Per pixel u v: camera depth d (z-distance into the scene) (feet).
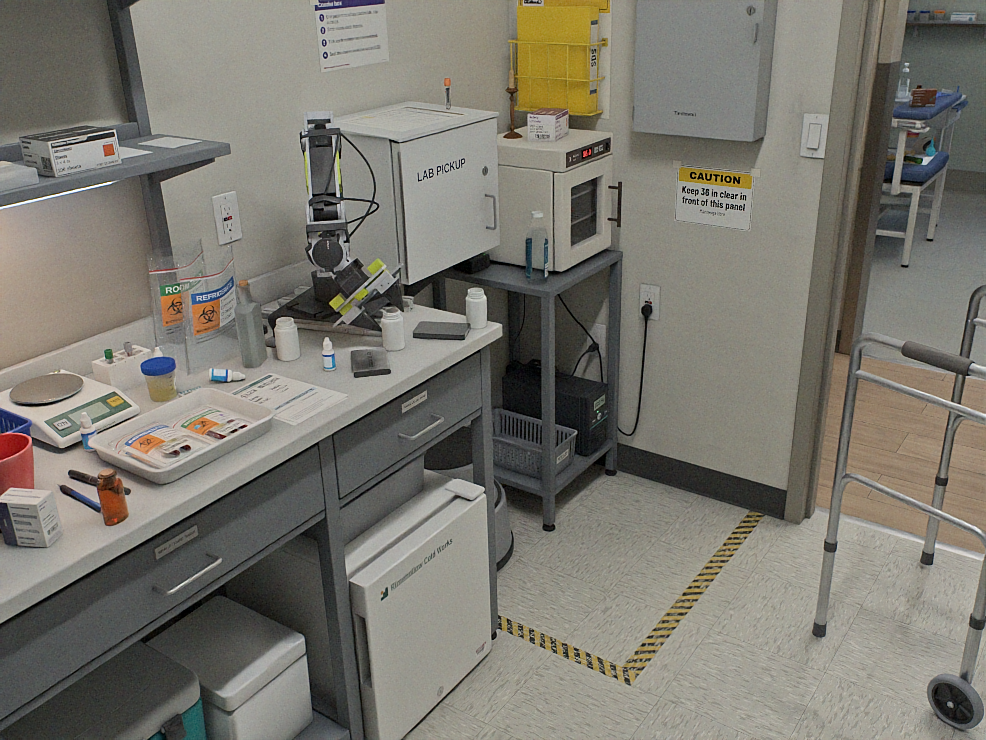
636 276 10.121
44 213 6.241
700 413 10.262
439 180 7.925
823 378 9.469
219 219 7.376
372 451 6.509
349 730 7.015
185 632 6.881
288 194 7.924
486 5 9.550
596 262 9.702
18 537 4.758
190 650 6.705
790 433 9.740
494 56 9.834
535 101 9.859
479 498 7.615
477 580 7.844
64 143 5.395
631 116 9.519
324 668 7.249
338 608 6.576
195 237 7.250
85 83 6.285
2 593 4.431
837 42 8.208
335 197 6.667
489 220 8.640
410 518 7.305
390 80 8.639
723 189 9.233
